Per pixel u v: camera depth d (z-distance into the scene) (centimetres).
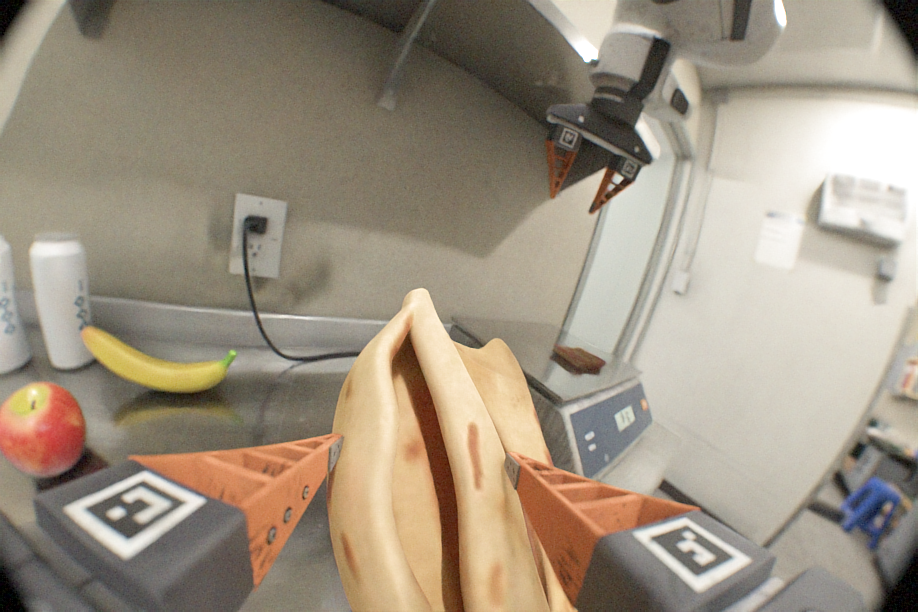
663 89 18.1
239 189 30.6
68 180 15.1
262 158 30.8
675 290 127.4
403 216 46.0
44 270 11.1
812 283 66.0
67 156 14.0
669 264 131.0
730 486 84.2
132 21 12.1
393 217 45.1
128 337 25.0
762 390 82.3
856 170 42.4
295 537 14.5
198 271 30.9
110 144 17.6
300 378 34.0
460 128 44.8
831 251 57.8
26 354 10.7
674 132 100.7
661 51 15.4
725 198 101.8
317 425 27.0
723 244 104.3
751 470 77.9
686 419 113.0
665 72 17.0
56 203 14.8
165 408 19.3
